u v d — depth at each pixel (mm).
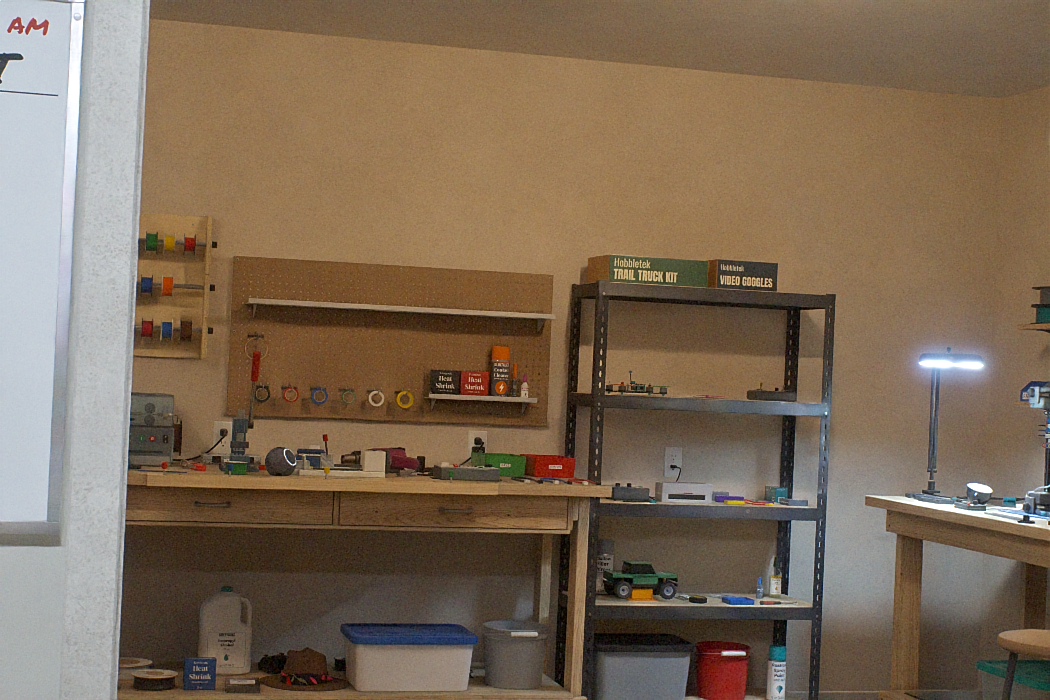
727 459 6426
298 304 5861
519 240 6223
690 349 6389
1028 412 6420
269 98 5995
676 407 5992
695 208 6393
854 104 6555
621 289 5941
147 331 5794
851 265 6553
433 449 6143
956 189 6664
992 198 6704
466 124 6173
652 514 5970
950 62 6026
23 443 1844
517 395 6195
